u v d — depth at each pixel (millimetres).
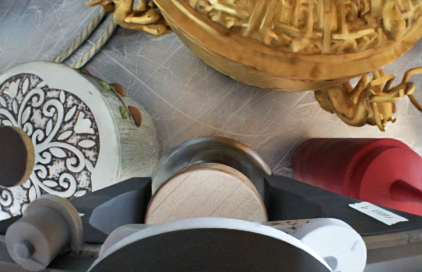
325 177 215
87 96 205
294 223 63
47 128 200
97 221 110
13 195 203
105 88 235
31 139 200
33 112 202
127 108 262
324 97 188
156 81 343
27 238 64
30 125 200
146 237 51
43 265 65
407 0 124
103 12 336
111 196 124
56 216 73
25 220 64
